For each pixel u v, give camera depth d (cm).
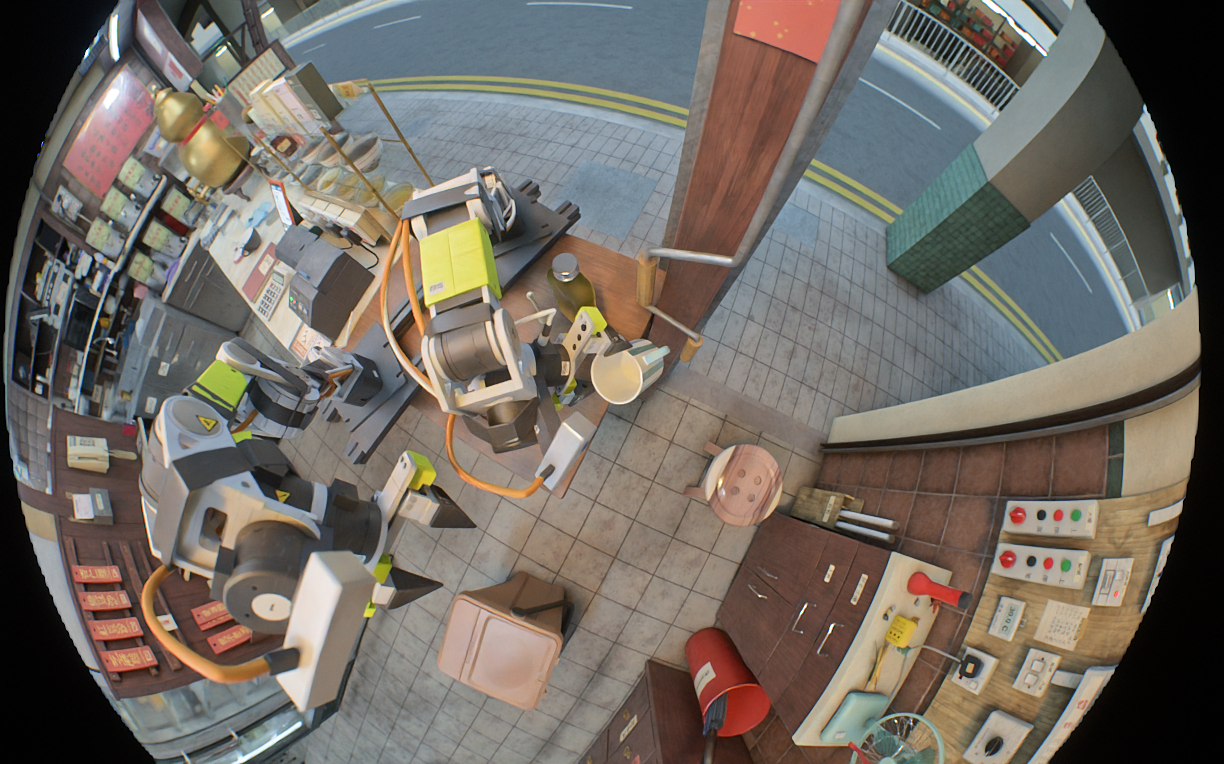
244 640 39.7
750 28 12.3
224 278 143.3
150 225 74.2
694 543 127.2
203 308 132.4
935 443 66.7
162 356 96.9
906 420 87.5
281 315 68.0
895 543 68.1
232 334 160.9
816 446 135.5
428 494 23.5
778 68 13.9
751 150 20.8
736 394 145.2
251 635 42.4
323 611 8.2
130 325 82.5
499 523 133.3
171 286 100.7
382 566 19.3
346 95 40.6
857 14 7.2
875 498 87.0
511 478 139.2
